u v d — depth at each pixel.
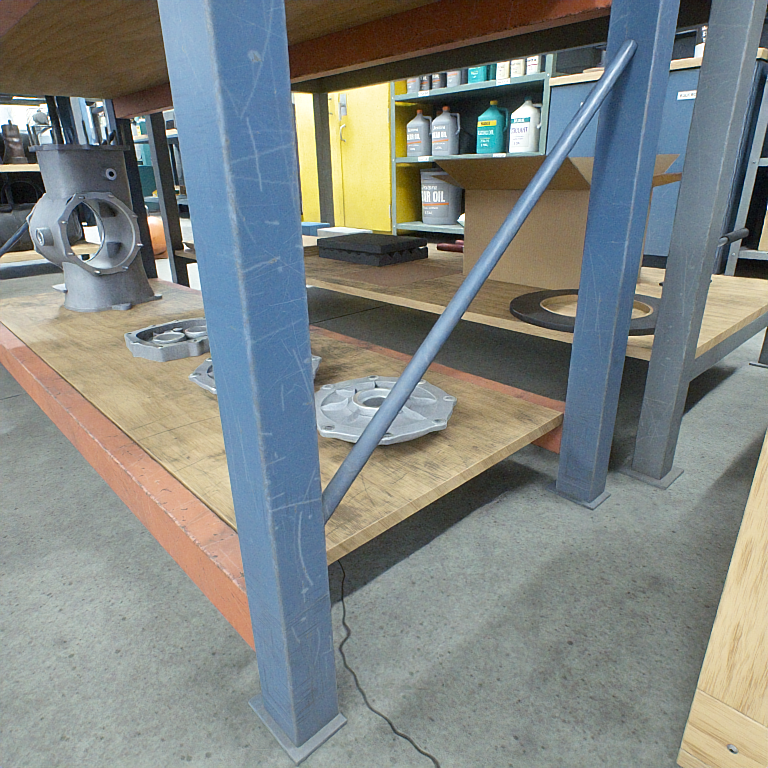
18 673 0.580
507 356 1.505
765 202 2.669
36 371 1.063
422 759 0.486
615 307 0.723
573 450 0.833
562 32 1.536
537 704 0.533
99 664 0.588
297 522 0.418
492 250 0.541
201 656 0.595
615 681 0.555
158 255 3.343
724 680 0.372
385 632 0.620
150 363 1.087
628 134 0.653
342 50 0.961
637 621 0.627
